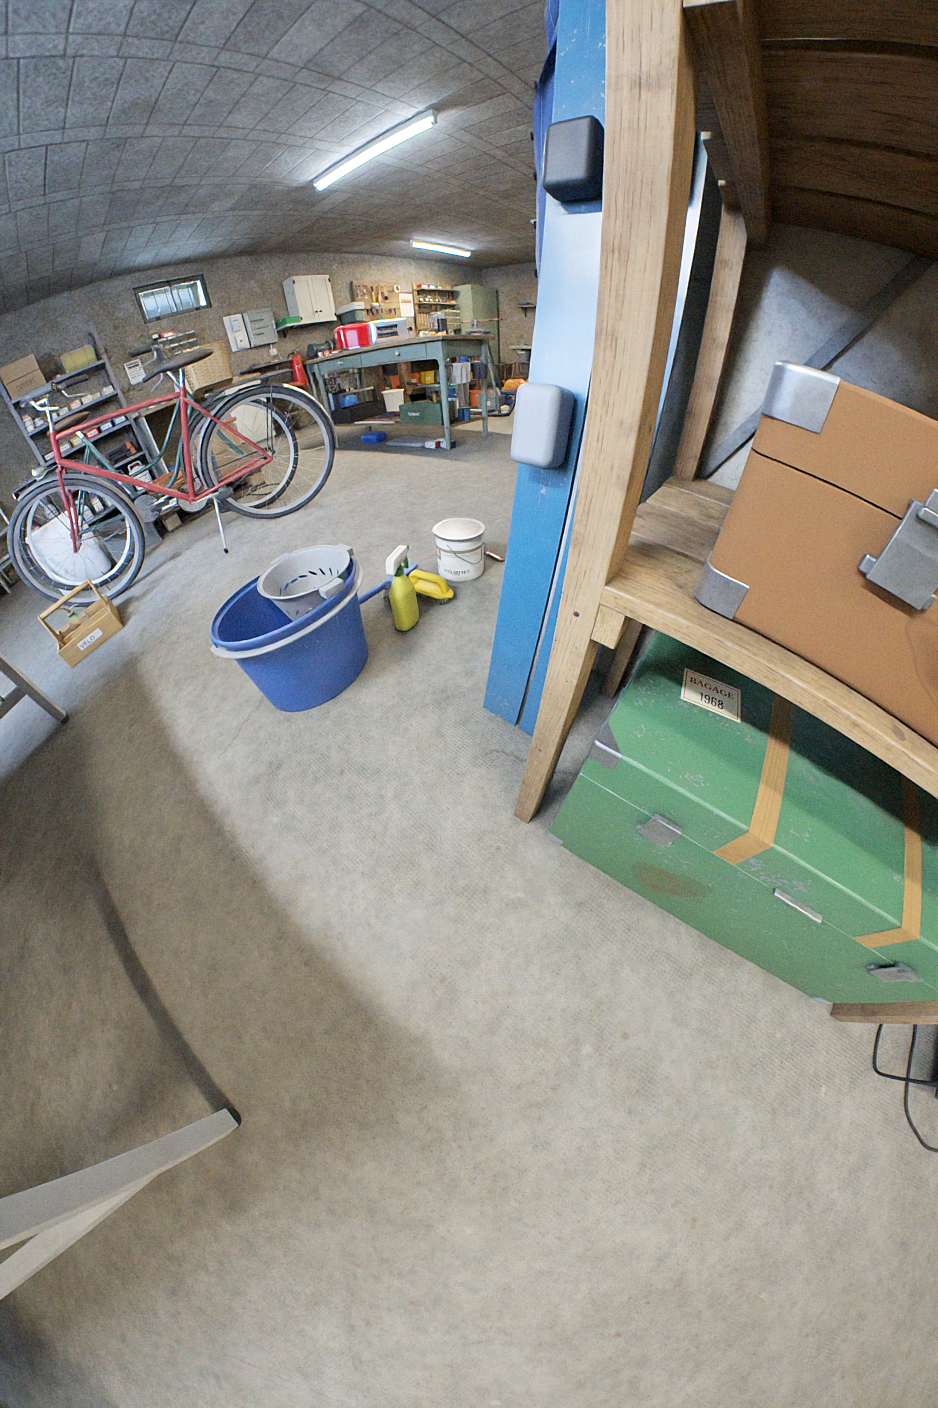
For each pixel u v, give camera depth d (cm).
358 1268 20.7
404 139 78.7
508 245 284.2
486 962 52.3
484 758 76.1
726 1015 40.7
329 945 55.1
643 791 37.3
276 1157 32.1
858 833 26.5
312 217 165.7
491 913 57.2
